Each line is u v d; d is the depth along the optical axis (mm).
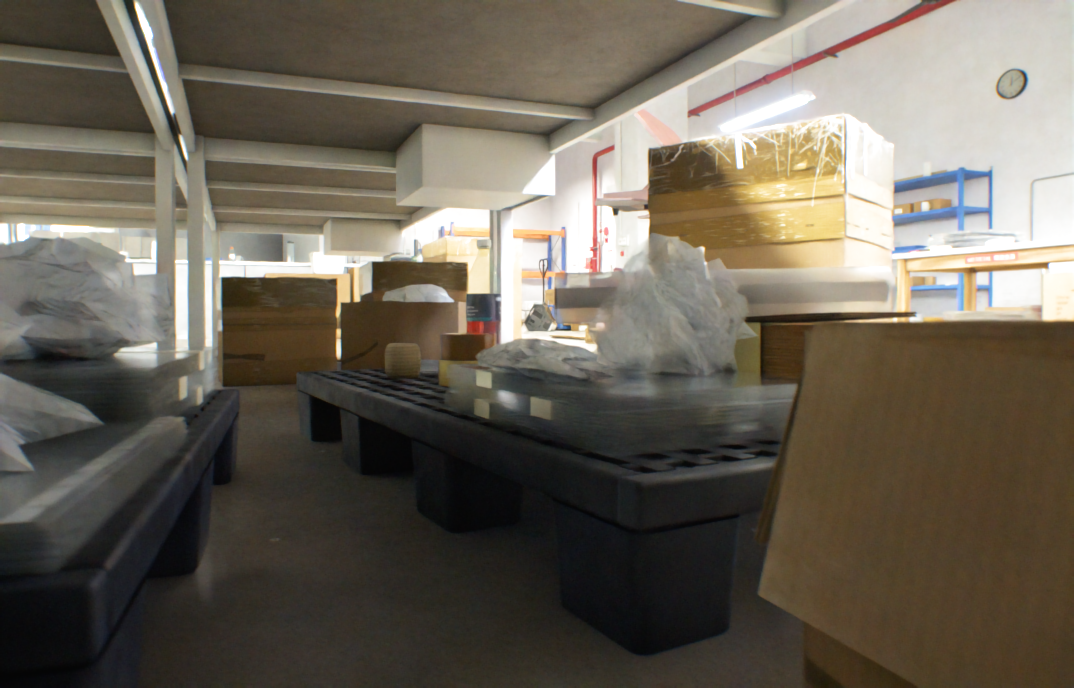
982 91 7741
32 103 2056
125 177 3111
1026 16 7303
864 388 292
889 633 256
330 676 554
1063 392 219
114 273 919
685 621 599
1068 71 6935
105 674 378
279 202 3890
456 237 4212
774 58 10132
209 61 1720
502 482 943
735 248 1771
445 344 1350
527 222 18324
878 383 286
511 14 1455
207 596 712
